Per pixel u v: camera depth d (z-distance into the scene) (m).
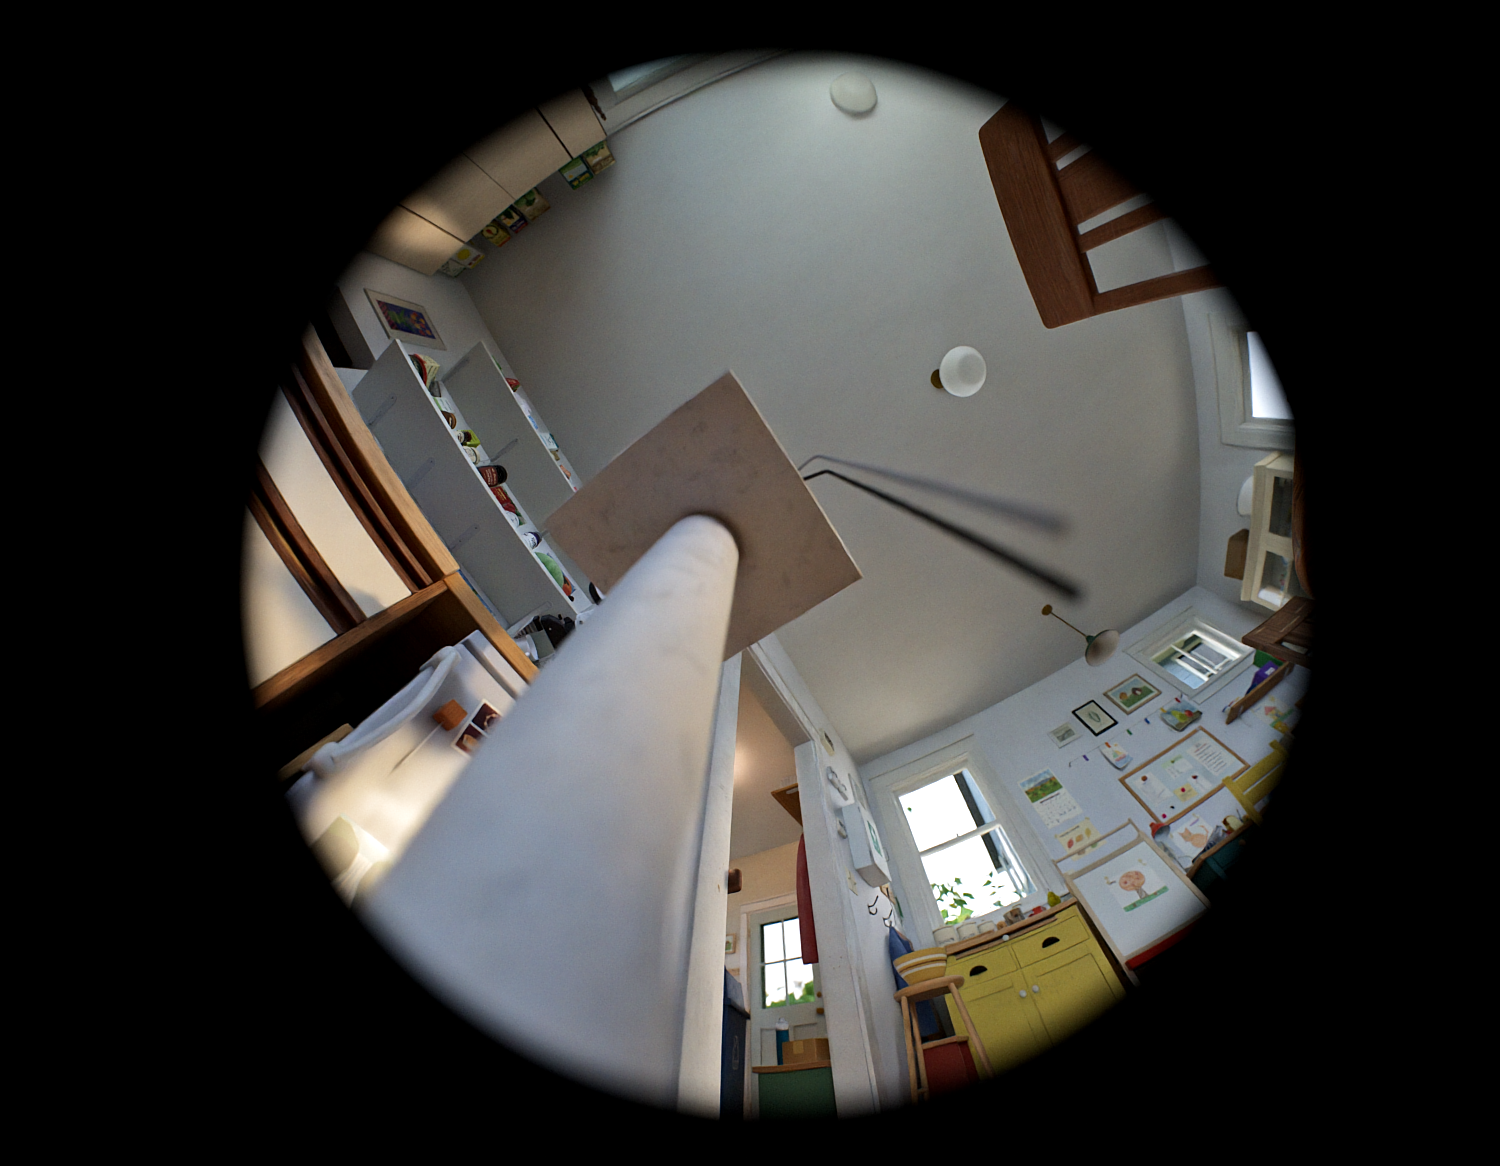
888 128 1.436
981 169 1.528
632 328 1.874
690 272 1.769
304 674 0.273
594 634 0.174
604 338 1.882
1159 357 1.990
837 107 1.377
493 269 1.630
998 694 3.182
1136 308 1.852
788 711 2.136
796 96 1.344
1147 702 2.361
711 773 0.978
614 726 0.124
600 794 0.099
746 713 3.067
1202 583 2.771
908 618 2.770
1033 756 2.611
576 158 1.252
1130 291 0.353
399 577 0.445
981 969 1.365
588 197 1.527
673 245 1.697
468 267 1.599
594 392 2.004
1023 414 2.177
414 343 1.171
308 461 0.342
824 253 1.761
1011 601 2.769
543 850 0.076
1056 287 0.440
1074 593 0.086
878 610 2.724
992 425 2.204
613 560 0.483
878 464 2.287
